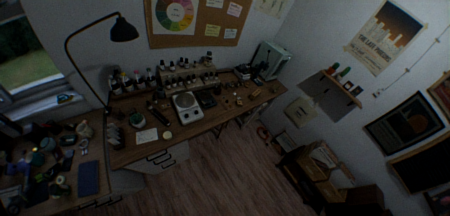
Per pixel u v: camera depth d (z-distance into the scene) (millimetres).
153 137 583
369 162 813
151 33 596
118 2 377
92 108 642
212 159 1395
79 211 490
